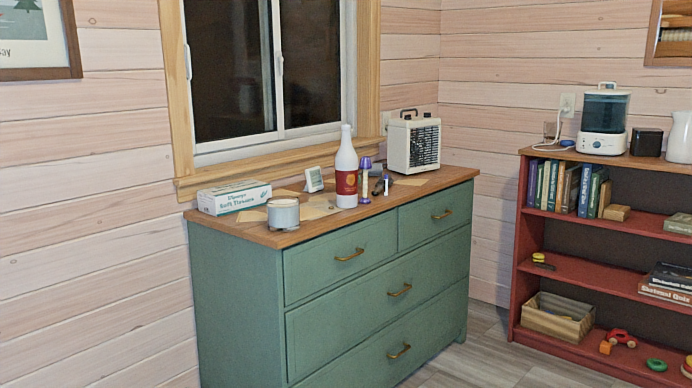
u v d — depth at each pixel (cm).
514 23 269.0
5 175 148.5
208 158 203.8
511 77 275.3
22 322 158.0
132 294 182.3
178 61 179.3
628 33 238.5
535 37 263.9
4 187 148.8
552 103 264.9
